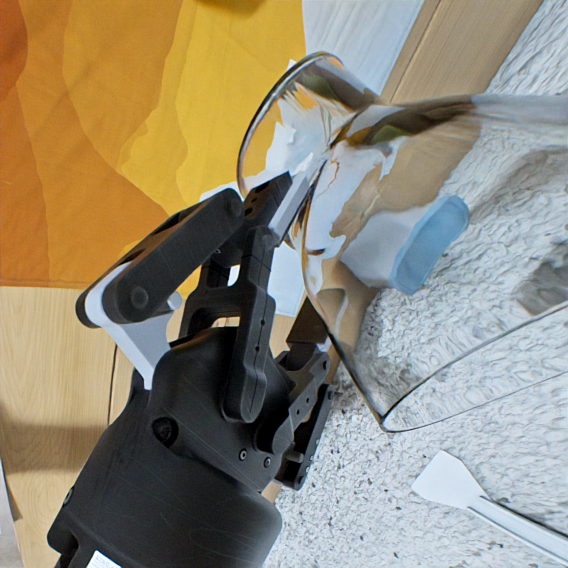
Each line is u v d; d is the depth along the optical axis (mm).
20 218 235
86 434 405
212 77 232
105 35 200
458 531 388
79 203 246
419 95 312
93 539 83
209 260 107
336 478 575
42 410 358
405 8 267
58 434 387
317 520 626
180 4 207
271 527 90
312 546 640
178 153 251
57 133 213
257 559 90
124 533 81
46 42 192
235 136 260
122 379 379
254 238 91
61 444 398
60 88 203
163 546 78
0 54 187
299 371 135
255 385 97
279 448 116
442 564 410
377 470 494
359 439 521
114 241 279
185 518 79
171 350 90
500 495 349
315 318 147
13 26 185
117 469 88
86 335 328
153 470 83
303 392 123
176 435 93
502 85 338
